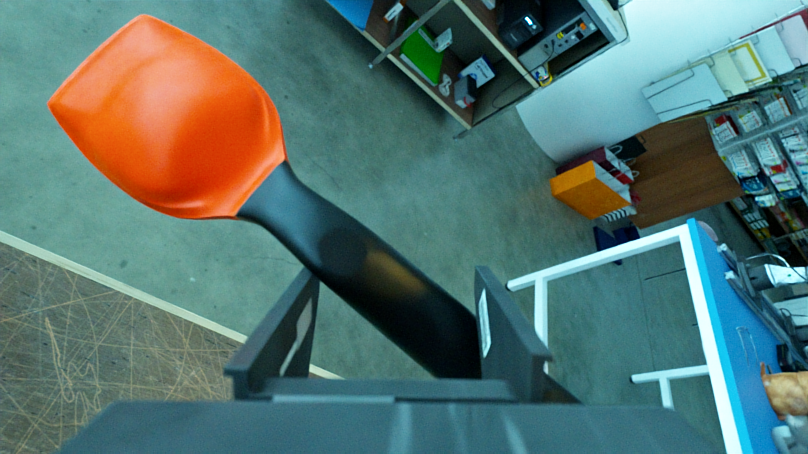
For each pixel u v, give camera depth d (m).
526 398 0.100
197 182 0.158
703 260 1.726
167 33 0.181
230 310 1.390
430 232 2.156
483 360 0.149
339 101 2.047
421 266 2.032
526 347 0.100
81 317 0.324
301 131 1.833
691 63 2.665
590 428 0.075
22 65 1.244
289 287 0.139
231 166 0.160
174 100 0.157
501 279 2.415
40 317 0.309
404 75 2.469
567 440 0.072
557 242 2.992
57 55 1.313
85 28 1.394
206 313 1.340
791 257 8.387
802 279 1.797
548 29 2.076
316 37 2.093
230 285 1.417
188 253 1.365
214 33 1.713
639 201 3.539
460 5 1.974
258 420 0.076
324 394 0.090
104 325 0.331
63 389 0.304
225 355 0.381
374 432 0.073
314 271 0.147
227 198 0.159
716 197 3.564
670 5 2.632
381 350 1.721
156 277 1.283
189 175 0.157
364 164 2.014
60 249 1.156
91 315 0.328
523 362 0.102
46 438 0.290
